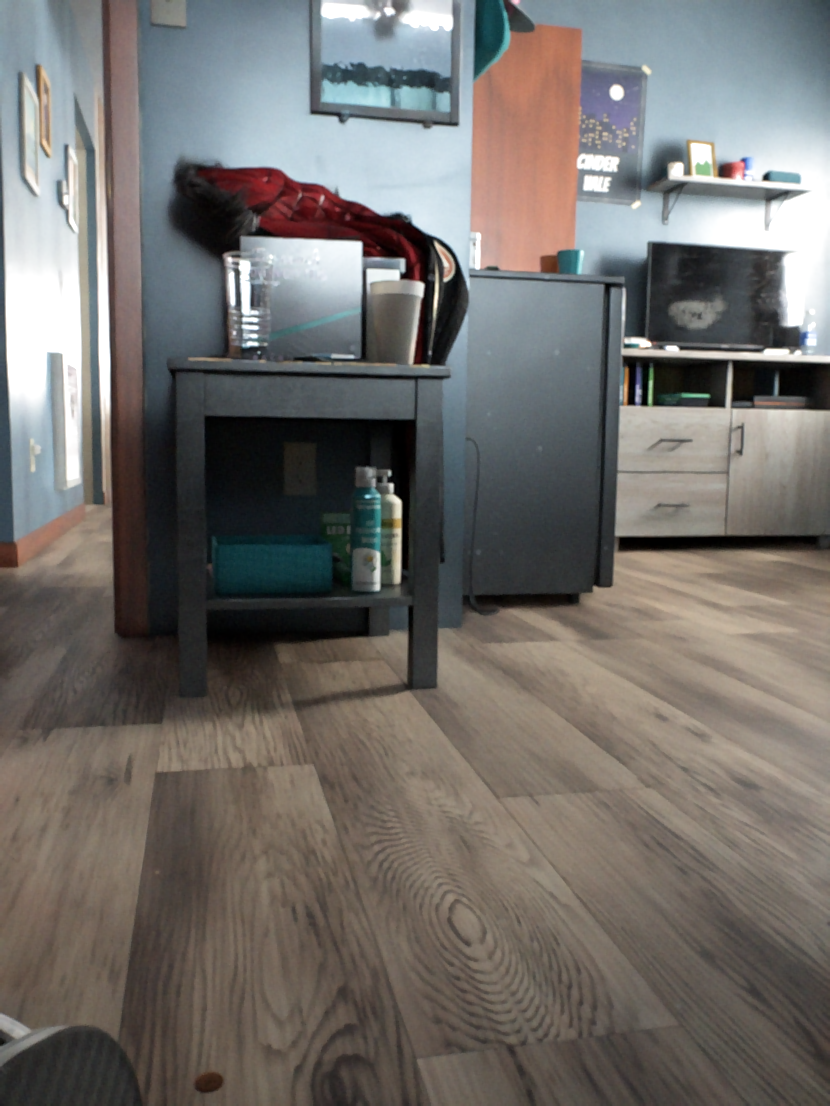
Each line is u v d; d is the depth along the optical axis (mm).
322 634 2142
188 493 1572
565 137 3887
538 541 2540
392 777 1245
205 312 2044
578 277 2481
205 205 1822
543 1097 643
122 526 2045
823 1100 644
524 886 947
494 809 1143
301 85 2032
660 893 936
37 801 1146
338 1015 730
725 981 785
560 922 877
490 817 1118
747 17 4136
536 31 3815
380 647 2018
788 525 3958
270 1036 704
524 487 2515
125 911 885
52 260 3982
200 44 1982
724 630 2259
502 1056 685
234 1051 686
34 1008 733
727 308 4122
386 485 1788
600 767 1296
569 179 3911
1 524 3106
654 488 3816
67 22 4511
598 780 1246
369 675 1779
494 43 2184
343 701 1600
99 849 1016
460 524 2214
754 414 3870
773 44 4174
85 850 1013
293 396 1595
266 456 2105
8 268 3066
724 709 1588
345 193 2076
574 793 1199
